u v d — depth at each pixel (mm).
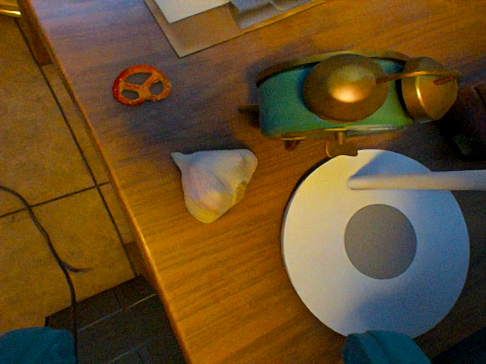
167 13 334
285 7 374
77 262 999
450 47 441
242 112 353
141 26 331
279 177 359
